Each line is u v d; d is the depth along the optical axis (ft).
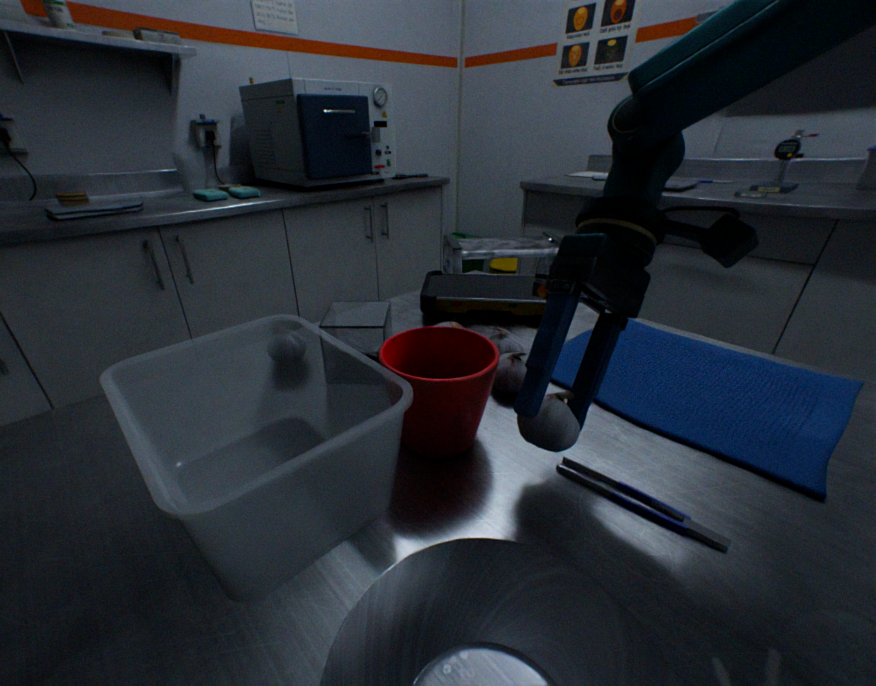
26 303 4.049
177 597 0.928
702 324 5.339
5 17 4.508
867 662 0.822
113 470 1.274
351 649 0.692
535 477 1.224
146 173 5.861
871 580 0.957
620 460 1.279
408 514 1.115
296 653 0.825
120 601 0.925
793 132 5.737
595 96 7.331
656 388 1.596
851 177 5.361
